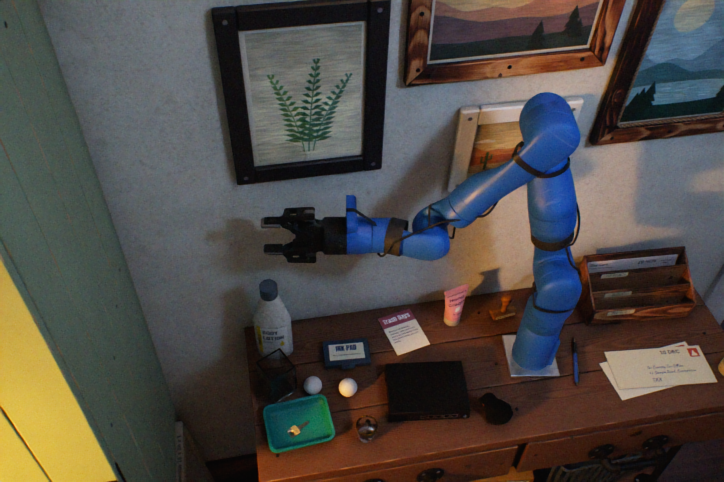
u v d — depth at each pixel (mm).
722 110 1534
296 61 1240
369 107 1330
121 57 1181
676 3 1308
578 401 1661
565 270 1485
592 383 1695
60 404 1025
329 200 1515
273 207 1498
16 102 916
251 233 1542
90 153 1309
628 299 1812
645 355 1748
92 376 1122
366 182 1497
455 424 1611
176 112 1279
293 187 1467
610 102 1439
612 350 1762
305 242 1389
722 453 2475
